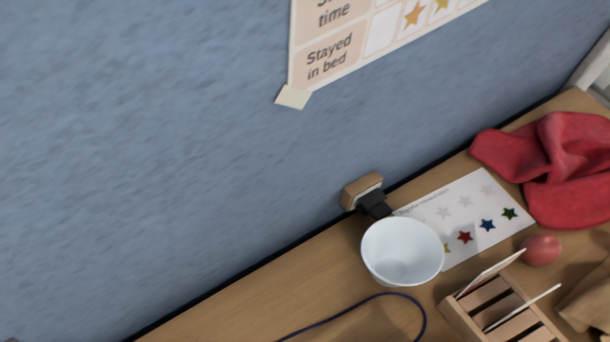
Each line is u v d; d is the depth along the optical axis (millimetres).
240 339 489
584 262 514
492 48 426
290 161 393
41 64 205
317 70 310
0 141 225
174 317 499
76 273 354
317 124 368
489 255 519
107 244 345
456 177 557
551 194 515
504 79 500
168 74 247
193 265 455
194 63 251
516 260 516
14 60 197
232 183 371
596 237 525
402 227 476
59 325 406
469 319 461
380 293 501
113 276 388
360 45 314
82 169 269
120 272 389
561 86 626
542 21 438
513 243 524
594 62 577
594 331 486
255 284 511
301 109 337
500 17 389
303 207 486
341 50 307
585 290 466
